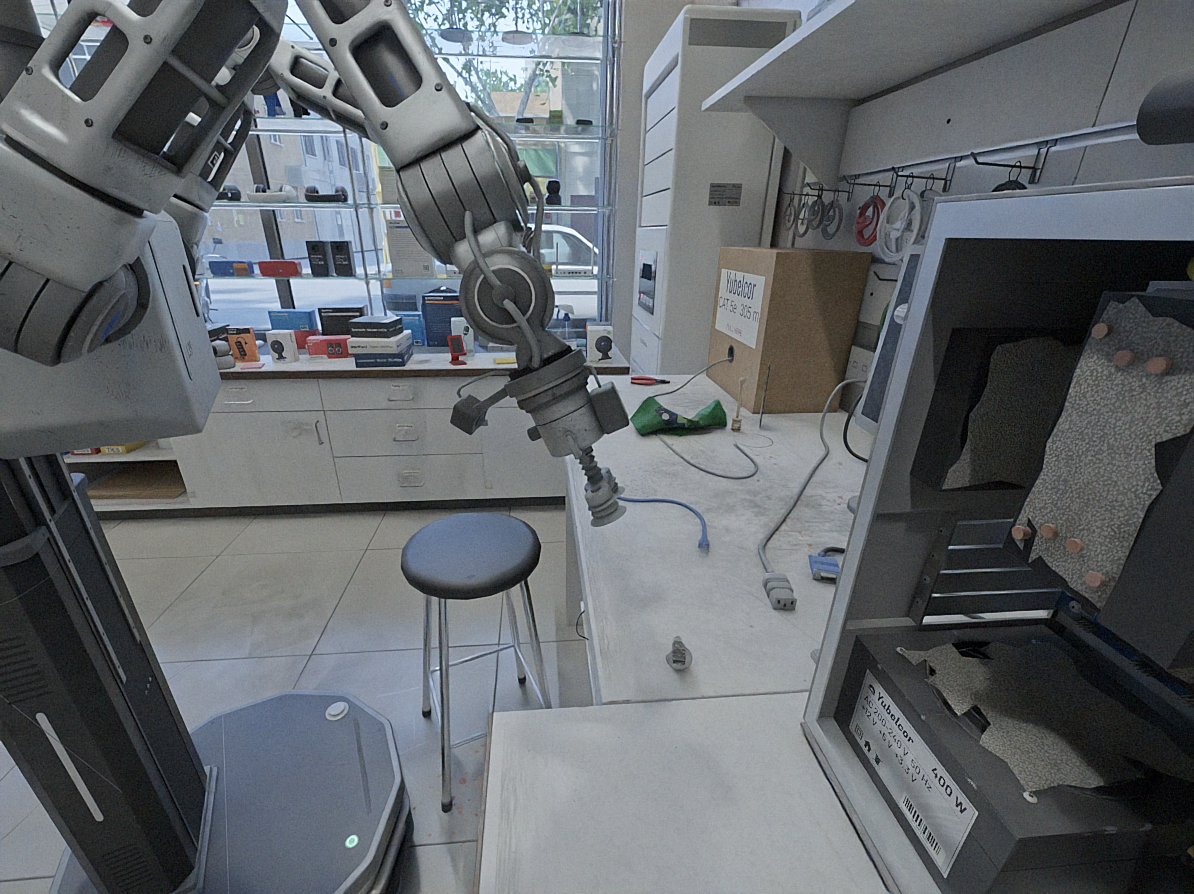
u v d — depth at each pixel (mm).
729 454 944
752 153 1370
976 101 792
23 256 370
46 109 358
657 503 771
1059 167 670
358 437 2279
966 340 282
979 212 239
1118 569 199
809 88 1017
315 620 1797
